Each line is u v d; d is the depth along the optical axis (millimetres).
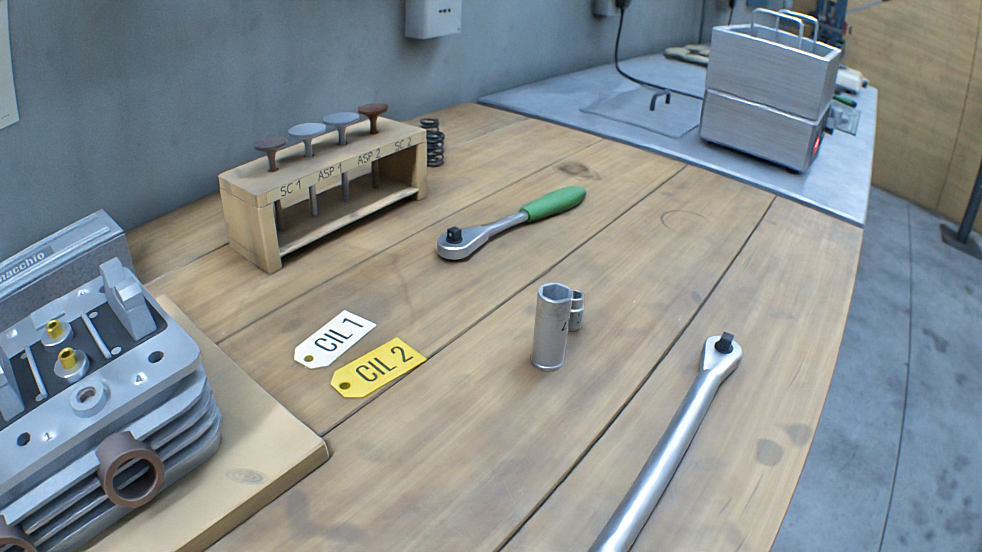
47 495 200
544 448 361
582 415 388
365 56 795
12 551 179
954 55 2627
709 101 843
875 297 2198
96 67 464
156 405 270
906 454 1420
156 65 531
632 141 884
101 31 450
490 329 464
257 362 409
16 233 441
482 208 645
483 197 669
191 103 593
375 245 565
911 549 1116
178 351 287
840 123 1151
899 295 2223
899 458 1410
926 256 2588
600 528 309
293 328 448
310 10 680
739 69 789
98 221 452
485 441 364
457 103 1009
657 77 1310
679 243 603
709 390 385
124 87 506
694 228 635
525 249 573
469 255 558
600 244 590
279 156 545
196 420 282
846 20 3050
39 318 289
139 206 581
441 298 496
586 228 618
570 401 399
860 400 1646
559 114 969
